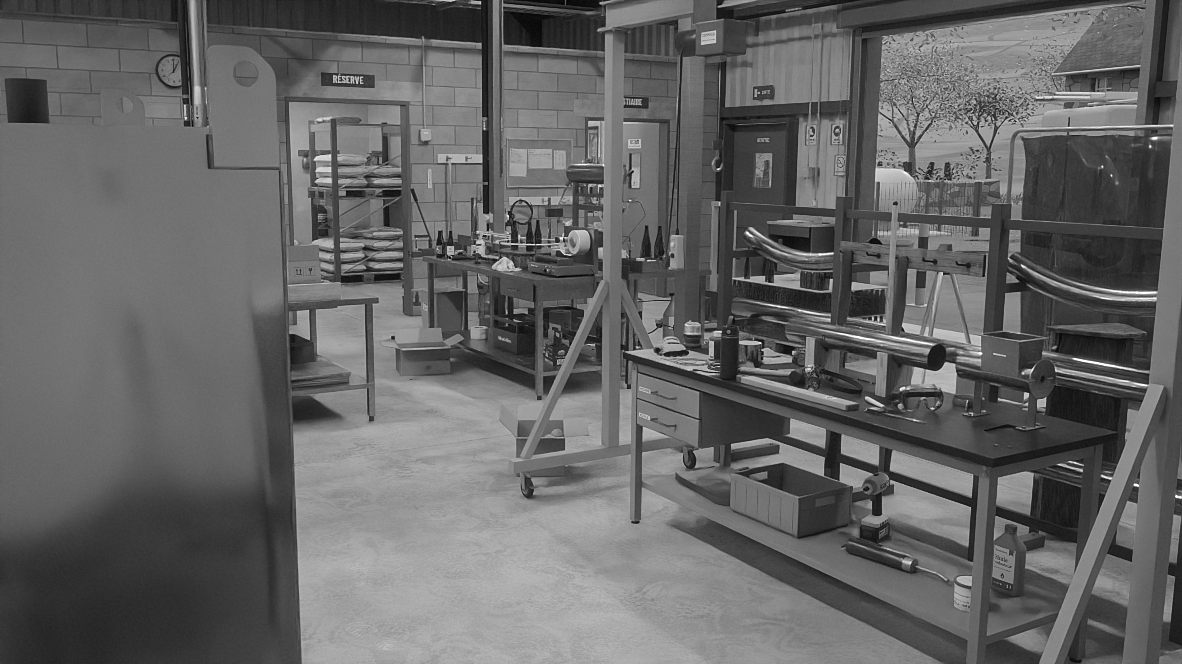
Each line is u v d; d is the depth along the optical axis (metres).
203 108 7.212
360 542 4.636
